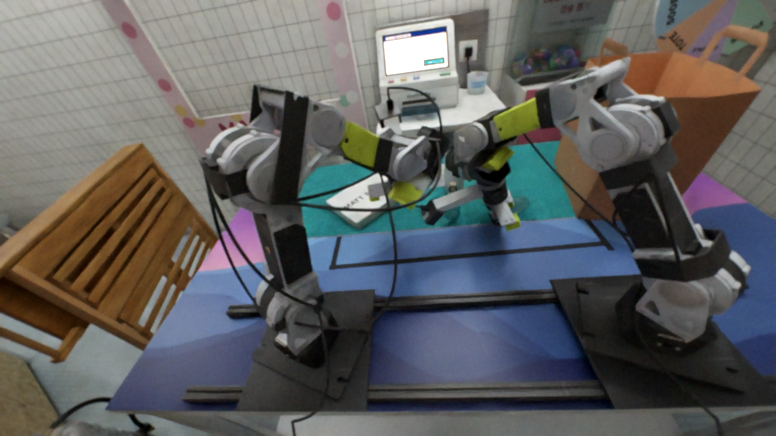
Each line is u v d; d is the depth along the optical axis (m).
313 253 0.658
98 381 1.382
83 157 1.732
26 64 1.353
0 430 0.932
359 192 0.770
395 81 1.122
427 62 1.112
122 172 1.181
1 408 1.032
